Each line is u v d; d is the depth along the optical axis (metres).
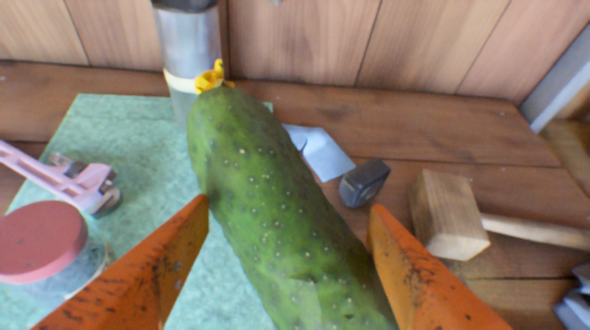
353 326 0.105
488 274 0.434
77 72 0.613
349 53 0.643
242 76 0.671
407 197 0.508
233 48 0.621
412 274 0.087
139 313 0.073
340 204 0.482
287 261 0.111
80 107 0.544
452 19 0.600
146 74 0.636
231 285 0.377
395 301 0.098
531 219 0.510
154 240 0.090
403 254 0.094
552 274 0.447
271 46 0.622
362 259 0.121
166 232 0.095
